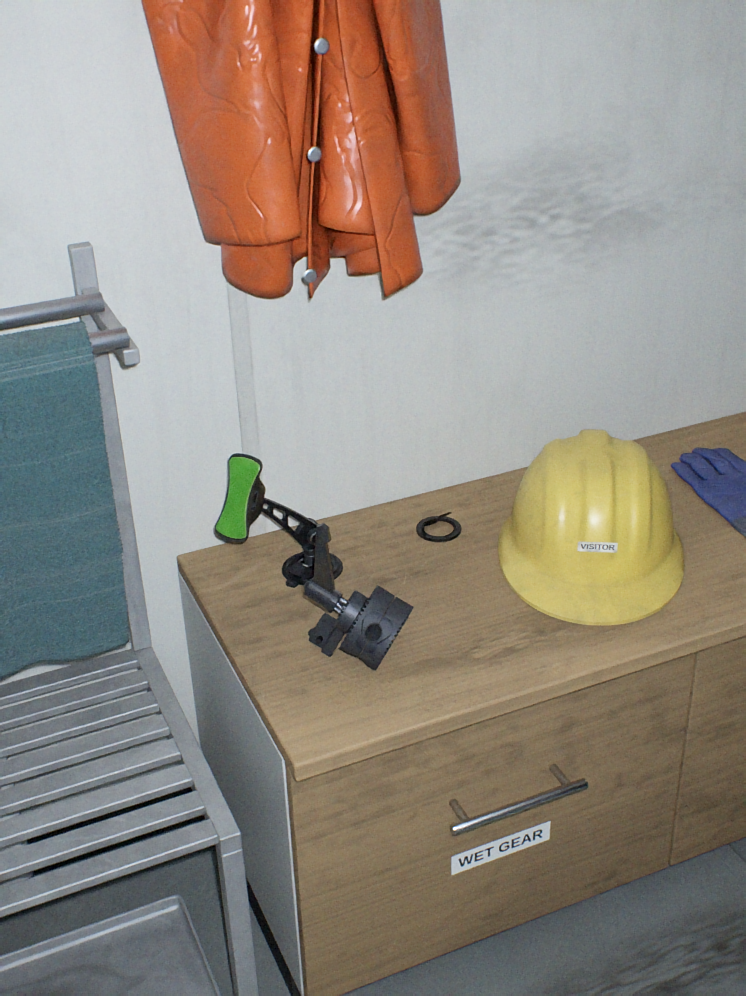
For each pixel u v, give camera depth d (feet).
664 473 5.604
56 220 4.324
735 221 5.535
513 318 5.294
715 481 5.460
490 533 5.222
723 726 5.021
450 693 4.351
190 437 4.931
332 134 4.065
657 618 4.687
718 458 5.595
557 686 4.401
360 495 5.401
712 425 5.979
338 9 3.804
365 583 4.936
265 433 5.062
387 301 5.006
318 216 4.196
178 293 4.630
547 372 5.502
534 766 4.665
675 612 4.716
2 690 5.005
